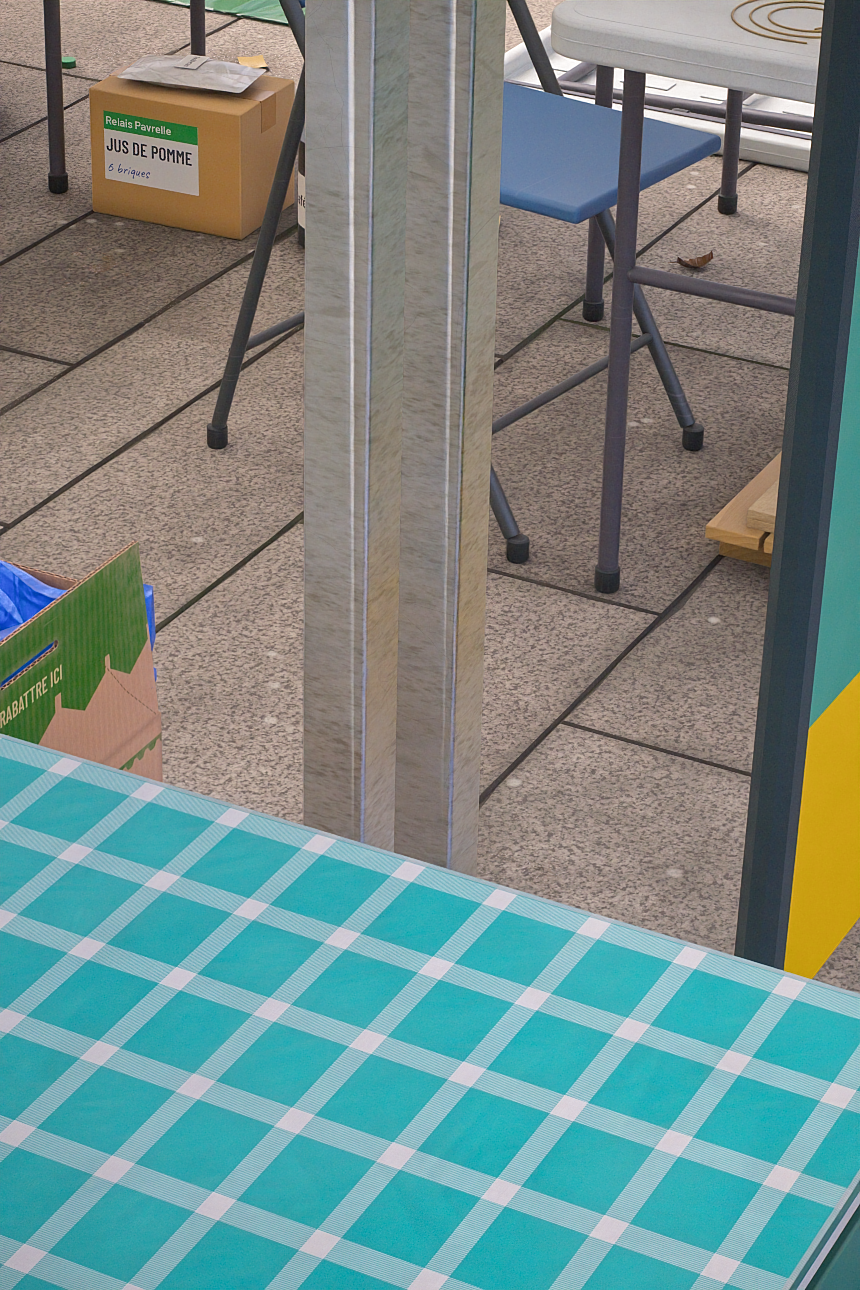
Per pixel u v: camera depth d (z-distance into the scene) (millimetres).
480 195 1697
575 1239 1028
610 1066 1111
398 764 1875
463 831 1896
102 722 2317
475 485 1786
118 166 4793
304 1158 1062
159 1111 1083
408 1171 1057
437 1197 1045
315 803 1770
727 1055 1118
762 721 1646
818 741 1720
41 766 1281
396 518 1701
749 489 3899
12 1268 1009
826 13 1476
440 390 1746
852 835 1829
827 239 1518
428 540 1794
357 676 1717
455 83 1659
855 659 1746
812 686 1637
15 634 2173
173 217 4791
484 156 1690
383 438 1662
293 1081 1099
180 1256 1016
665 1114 1087
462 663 1832
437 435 1760
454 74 1657
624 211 3551
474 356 1741
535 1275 1012
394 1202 1042
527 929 1185
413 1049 1117
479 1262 1017
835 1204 1047
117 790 1266
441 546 1792
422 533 1794
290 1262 1015
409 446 1773
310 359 1642
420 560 1803
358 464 1656
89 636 2268
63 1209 1035
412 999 1144
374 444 1654
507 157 3798
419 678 1839
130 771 2375
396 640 1740
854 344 1604
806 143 5062
